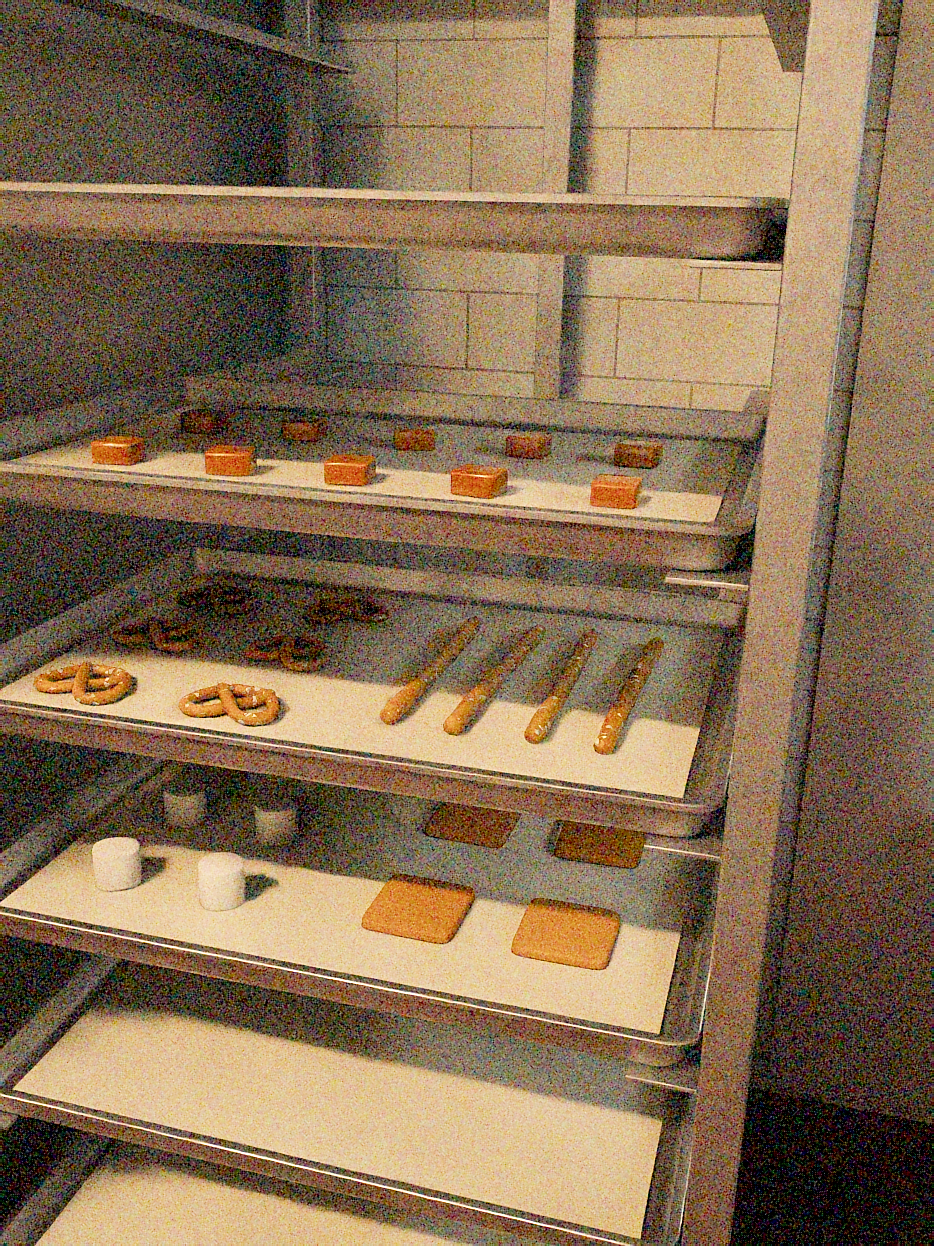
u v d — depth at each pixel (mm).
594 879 802
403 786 618
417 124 1171
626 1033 621
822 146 466
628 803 578
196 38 901
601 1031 623
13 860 788
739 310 1143
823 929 1313
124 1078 807
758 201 482
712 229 494
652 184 1130
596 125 1127
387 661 795
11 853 787
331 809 886
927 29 1028
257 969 679
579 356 1198
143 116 966
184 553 967
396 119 1175
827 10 451
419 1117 779
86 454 742
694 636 853
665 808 574
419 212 524
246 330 1181
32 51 826
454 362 1234
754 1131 1423
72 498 618
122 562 1009
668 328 1166
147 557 1047
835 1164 1406
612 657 812
